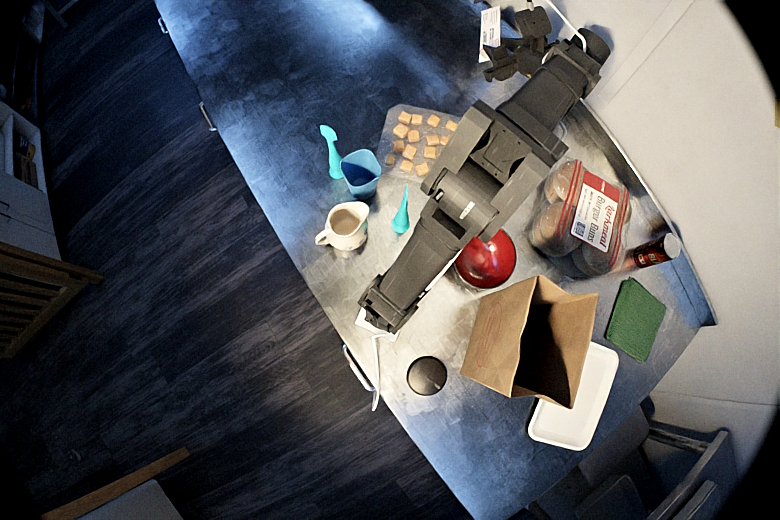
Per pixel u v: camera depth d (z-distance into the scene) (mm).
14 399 1469
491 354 514
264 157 764
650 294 694
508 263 681
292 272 1629
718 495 554
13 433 1418
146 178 1726
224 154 1741
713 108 423
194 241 1658
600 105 701
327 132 597
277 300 1606
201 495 1422
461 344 691
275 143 770
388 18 839
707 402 752
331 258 723
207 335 1576
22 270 1026
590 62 384
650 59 497
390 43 821
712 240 572
